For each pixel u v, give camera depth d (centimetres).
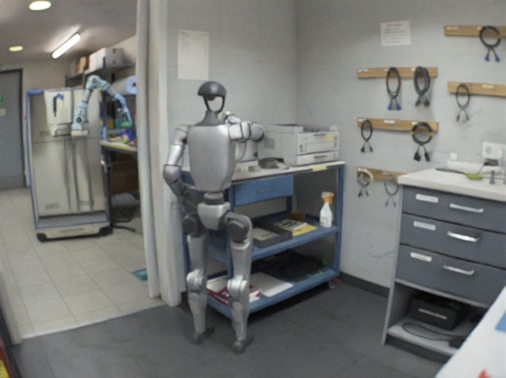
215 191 187.6
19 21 316.5
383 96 231.6
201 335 201.9
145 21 222.9
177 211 238.7
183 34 224.3
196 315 201.4
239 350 191.3
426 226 167.2
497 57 162.8
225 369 178.0
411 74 211.5
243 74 255.9
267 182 209.5
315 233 245.4
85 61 541.2
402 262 179.0
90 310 230.4
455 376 50.7
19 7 270.3
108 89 372.2
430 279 167.0
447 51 192.0
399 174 227.7
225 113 197.0
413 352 178.8
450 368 53.3
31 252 323.7
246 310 191.8
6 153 593.6
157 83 219.3
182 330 214.2
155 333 209.6
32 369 158.0
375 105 237.2
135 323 219.3
